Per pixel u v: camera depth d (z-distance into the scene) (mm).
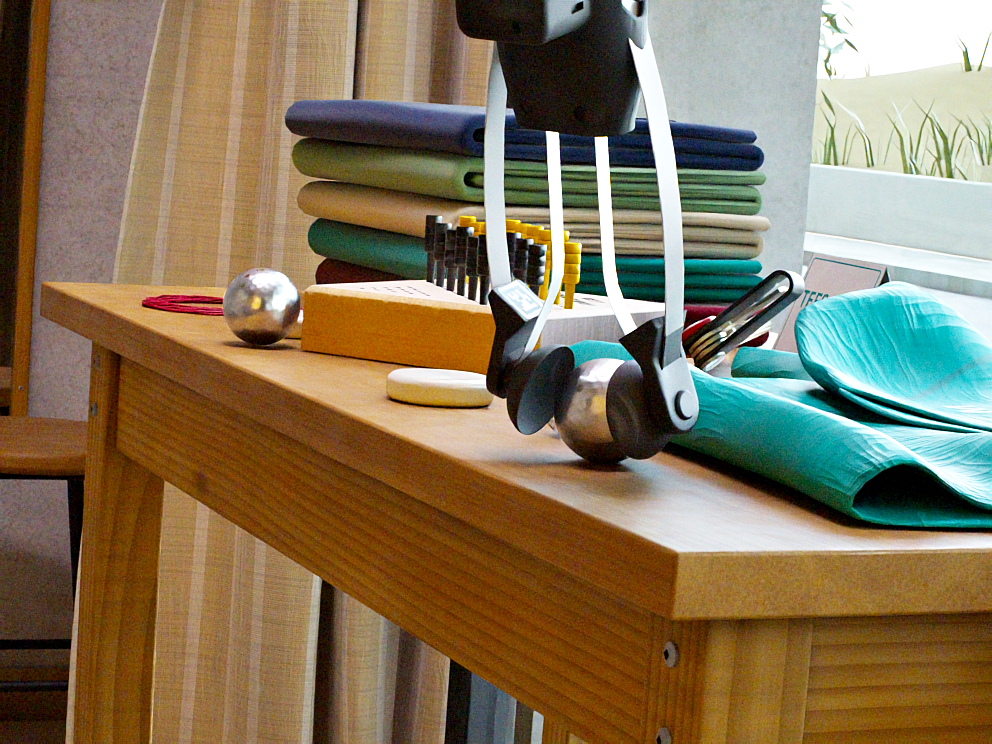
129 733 1684
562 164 1522
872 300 1265
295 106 1696
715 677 878
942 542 886
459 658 1102
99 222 3419
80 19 3372
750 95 2377
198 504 2378
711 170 1570
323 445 1155
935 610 875
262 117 2332
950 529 916
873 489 965
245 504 1390
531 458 1024
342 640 2305
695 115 2357
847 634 908
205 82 2345
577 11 920
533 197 1510
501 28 917
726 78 2364
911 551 868
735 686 882
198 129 2347
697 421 1040
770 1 2373
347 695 2299
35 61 3337
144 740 1689
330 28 2233
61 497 3447
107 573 1664
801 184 2410
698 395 1052
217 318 1522
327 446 1150
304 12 2237
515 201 1508
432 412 1148
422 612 1143
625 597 865
